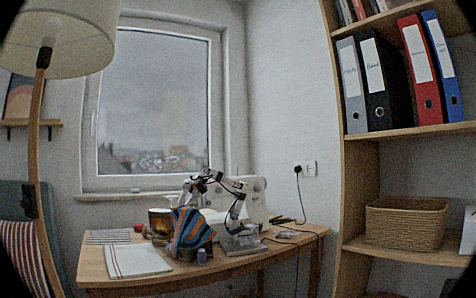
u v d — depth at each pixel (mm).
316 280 938
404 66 712
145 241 904
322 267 1090
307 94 1232
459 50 489
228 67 1642
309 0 1164
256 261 833
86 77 1189
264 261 853
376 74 583
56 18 334
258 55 1605
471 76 463
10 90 779
